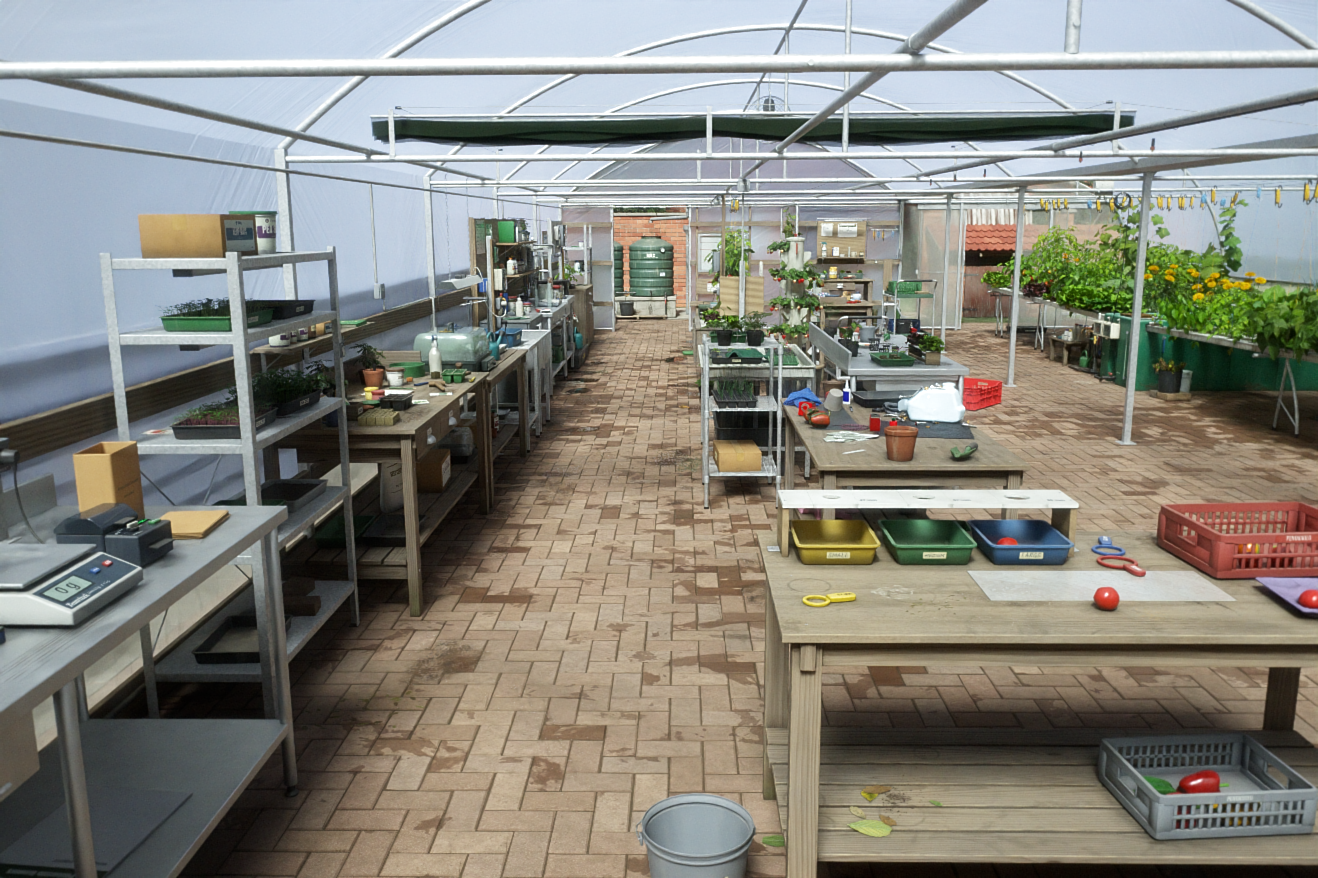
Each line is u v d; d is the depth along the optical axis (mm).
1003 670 4127
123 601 2323
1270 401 10235
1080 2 2095
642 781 3319
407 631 4555
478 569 5374
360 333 6251
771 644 3103
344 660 4257
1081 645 2360
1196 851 2517
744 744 3549
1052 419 9378
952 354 14017
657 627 4585
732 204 13978
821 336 7522
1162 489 6895
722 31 7789
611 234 16943
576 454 8047
